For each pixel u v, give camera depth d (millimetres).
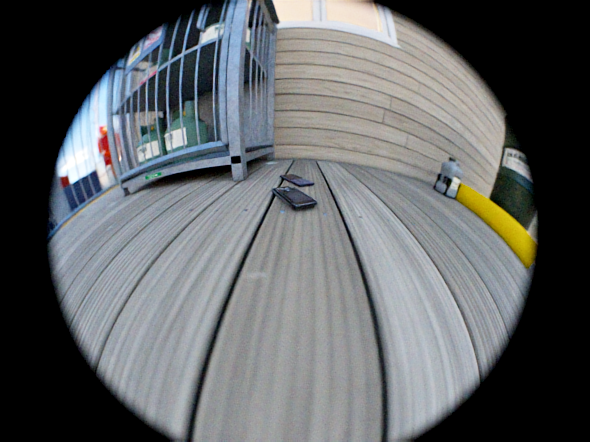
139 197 410
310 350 83
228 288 130
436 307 91
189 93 466
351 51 354
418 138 650
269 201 301
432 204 371
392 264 153
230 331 92
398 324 90
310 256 169
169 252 160
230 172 570
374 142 762
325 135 789
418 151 711
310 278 143
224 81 229
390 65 350
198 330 86
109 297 71
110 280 91
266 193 336
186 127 447
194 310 101
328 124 739
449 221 268
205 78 363
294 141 835
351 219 243
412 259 157
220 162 397
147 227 212
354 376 61
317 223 229
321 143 827
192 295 114
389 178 627
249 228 214
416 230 221
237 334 91
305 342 89
